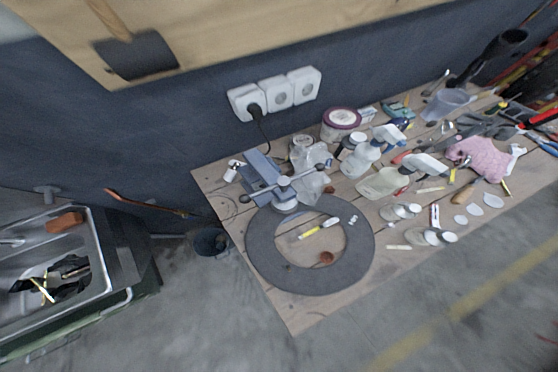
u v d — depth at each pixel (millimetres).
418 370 976
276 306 420
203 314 1114
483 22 585
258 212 495
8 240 475
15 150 322
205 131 485
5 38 209
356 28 399
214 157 616
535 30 812
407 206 421
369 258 455
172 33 254
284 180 278
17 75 239
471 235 1299
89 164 418
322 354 1015
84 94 291
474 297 1124
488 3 512
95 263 471
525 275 1175
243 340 1051
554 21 813
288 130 667
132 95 323
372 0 337
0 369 1015
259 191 275
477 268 1200
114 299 854
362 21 367
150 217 835
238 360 1011
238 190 564
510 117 662
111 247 520
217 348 1037
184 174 631
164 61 237
